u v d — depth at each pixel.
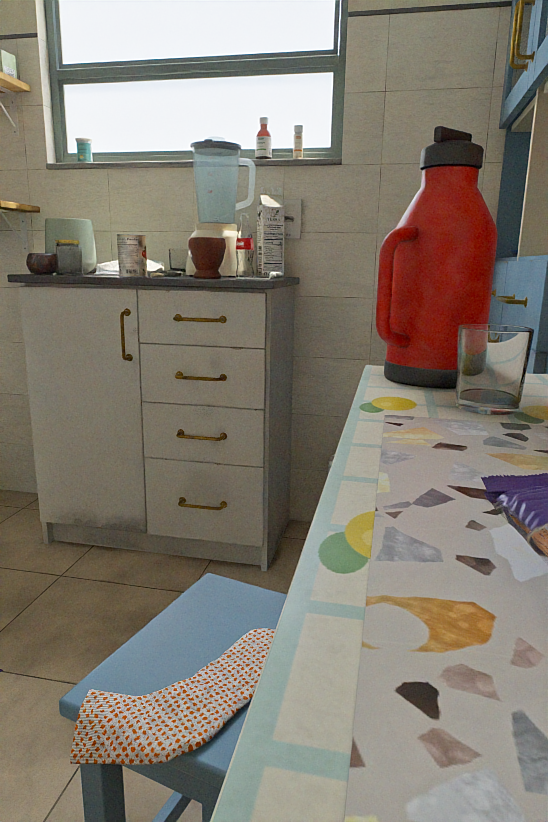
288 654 0.208
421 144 1.723
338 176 1.792
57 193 1.991
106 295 1.622
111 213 1.968
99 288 1.622
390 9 1.653
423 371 0.660
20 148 1.979
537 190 1.302
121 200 1.951
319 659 0.206
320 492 2.056
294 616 0.231
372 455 0.426
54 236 1.711
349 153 1.769
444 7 1.625
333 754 0.166
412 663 0.204
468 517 0.323
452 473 0.390
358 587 0.252
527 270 1.141
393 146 1.740
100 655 1.369
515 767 0.162
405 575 0.261
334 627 0.224
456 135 0.644
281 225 1.757
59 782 1.035
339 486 0.366
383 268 0.619
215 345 1.592
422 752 0.167
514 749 0.168
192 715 0.589
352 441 0.459
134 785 1.032
